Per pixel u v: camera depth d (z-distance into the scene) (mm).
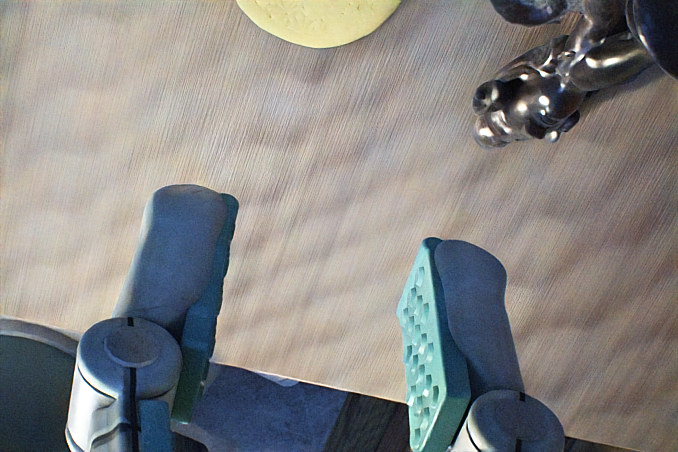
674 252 347
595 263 348
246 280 345
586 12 258
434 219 336
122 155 319
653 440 392
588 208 337
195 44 302
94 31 298
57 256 337
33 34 298
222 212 165
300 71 308
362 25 288
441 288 165
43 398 792
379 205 333
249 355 362
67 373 827
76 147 317
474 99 292
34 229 332
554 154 326
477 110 290
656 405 383
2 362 806
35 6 294
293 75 308
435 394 151
